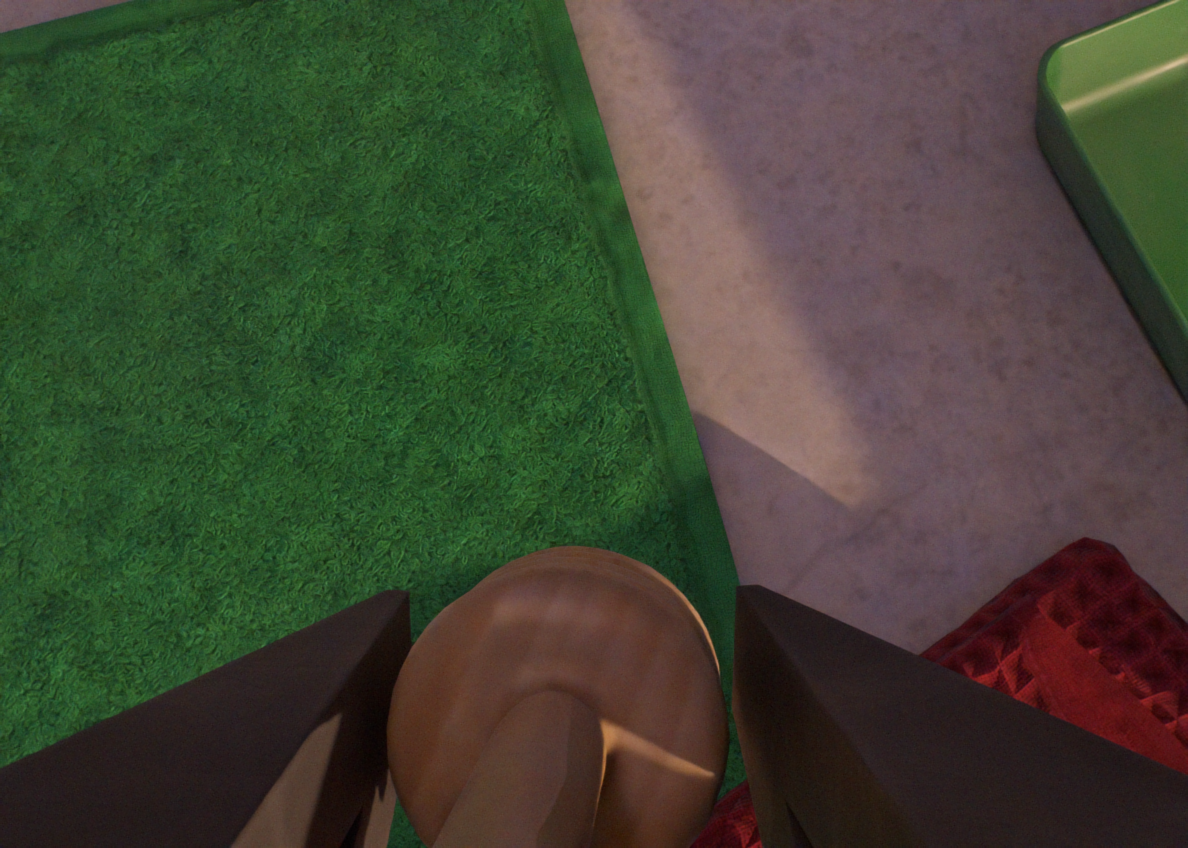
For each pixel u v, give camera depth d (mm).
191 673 471
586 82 520
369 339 497
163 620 475
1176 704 455
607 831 126
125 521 484
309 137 517
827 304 501
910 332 498
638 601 127
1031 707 114
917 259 505
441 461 486
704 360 497
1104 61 503
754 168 515
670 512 480
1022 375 493
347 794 124
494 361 494
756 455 489
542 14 528
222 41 528
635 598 127
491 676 126
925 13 529
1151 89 516
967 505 482
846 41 527
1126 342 495
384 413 491
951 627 472
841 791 113
